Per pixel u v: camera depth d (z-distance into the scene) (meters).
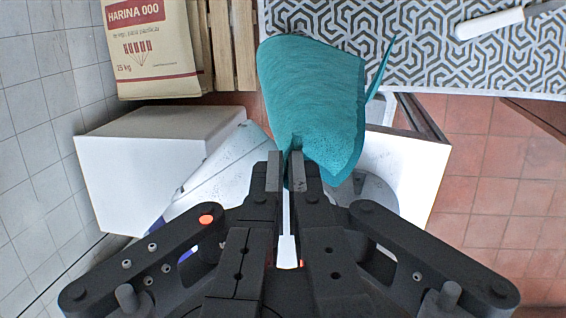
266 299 0.079
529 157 1.277
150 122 1.218
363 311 0.066
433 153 0.568
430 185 0.593
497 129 1.269
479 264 0.084
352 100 0.203
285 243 0.380
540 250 1.427
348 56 0.341
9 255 0.868
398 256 0.094
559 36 0.390
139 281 0.087
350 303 0.068
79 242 1.177
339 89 0.215
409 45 0.452
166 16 1.060
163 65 1.140
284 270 0.089
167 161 1.037
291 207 0.125
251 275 0.079
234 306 0.068
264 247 0.088
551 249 1.410
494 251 1.489
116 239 1.400
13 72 0.863
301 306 0.077
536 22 0.392
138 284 0.087
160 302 0.095
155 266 0.090
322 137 0.159
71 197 1.137
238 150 0.378
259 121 1.506
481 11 0.408
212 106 1.394
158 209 1.128
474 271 0.081
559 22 0.382
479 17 0.403
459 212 1.455
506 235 1.441
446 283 0.079
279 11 0.475
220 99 1.507
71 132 1.126
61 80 1.060
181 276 0.109
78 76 1.139
